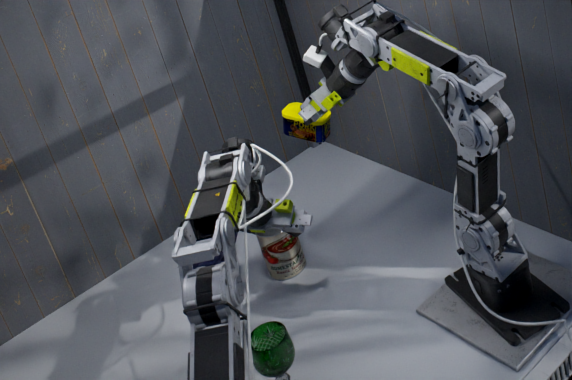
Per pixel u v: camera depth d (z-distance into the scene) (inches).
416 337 53.17
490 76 47.09
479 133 48.19
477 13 56.21
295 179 75.72
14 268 62.15
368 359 52.28
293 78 78.63
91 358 58.37
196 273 45.08
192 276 44.95
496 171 51.08
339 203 70.23
